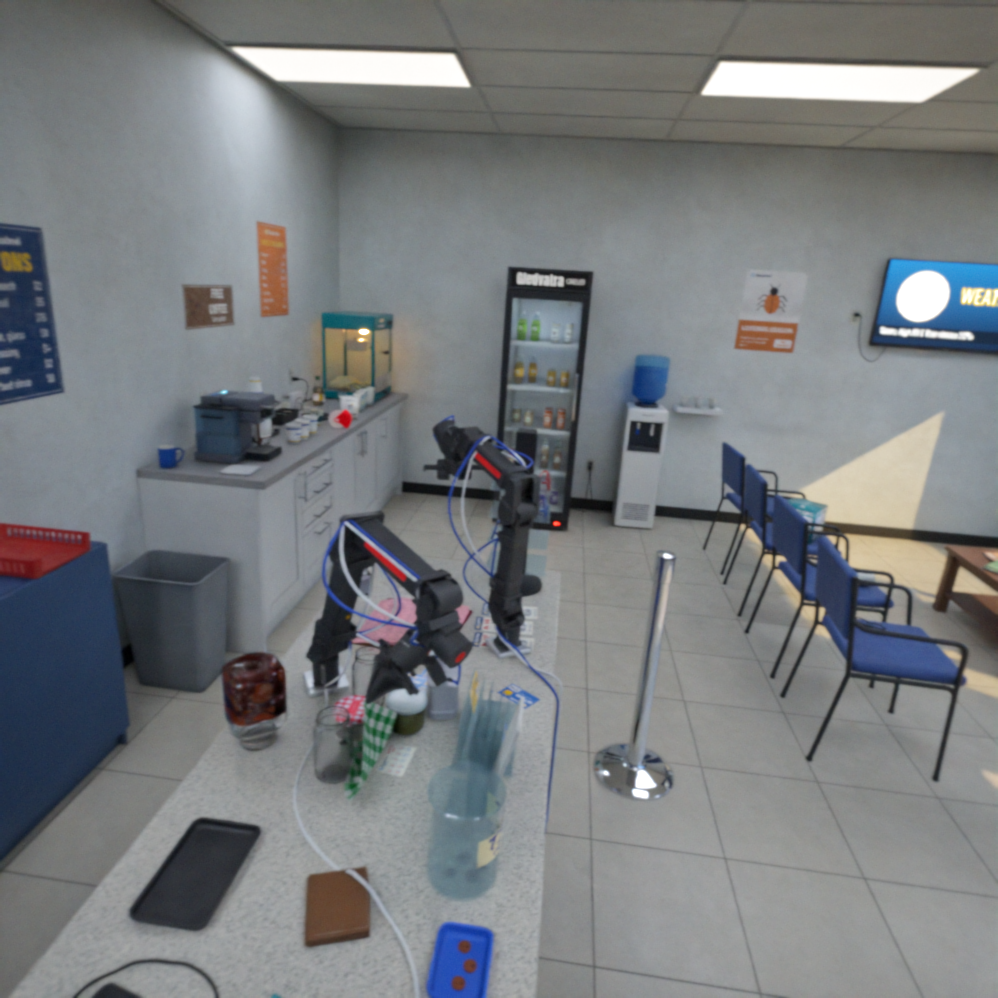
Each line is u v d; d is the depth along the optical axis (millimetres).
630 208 5014
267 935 939
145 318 3017
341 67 3561
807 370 5204
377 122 4842
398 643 1228
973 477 5291
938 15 2522
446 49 3217
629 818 2402
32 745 2100
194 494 3048
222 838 1090
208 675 2972
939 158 4679
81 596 2257
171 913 959
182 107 3143
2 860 2079
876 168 4743
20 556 2198
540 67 3406
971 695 3314
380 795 1205
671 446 5510
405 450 5803
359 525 1284
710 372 5297
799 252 4964
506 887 1037
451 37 3053
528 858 1092
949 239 4819
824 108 3805
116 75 2691
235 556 3118
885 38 2768
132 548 3080
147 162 2930
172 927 936
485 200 5121
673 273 5113
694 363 5292
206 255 3462
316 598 3881
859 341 5096
